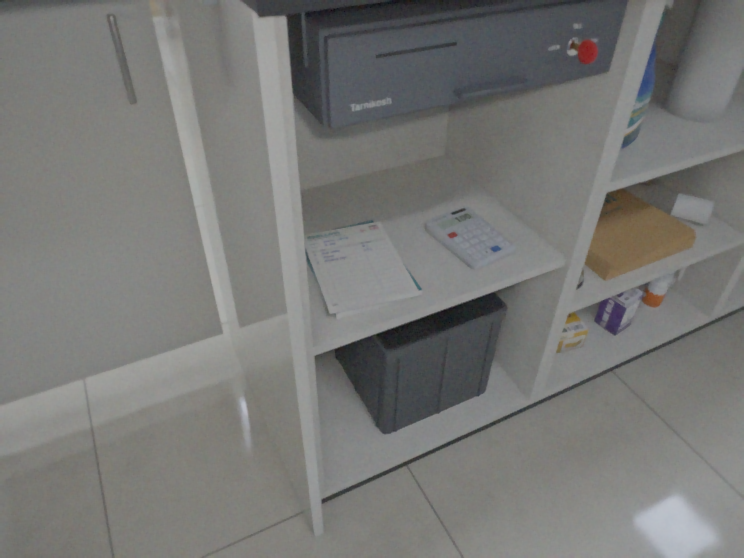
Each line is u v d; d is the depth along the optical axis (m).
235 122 0.693
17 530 1.137
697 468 1.270
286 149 0.600
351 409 1.244
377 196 1.163
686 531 1.161
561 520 1.175
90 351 1.266
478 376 1.222
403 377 1.093
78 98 0.957
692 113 1.125
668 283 1.434
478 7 0.645
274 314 0.827
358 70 0.602
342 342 0.875
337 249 1.008
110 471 1.239
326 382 1.298
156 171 1.094
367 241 1.027
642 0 0.743
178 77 1.010
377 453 1.163
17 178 0.986
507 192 1.126
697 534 1.156
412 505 1.195
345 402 1.258
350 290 0.928
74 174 1.027
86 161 1.023
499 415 1.246
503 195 1.141
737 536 1.154
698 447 1.311
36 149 0.973
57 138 0.978
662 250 1.228
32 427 1.319
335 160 1.172
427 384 1.147
